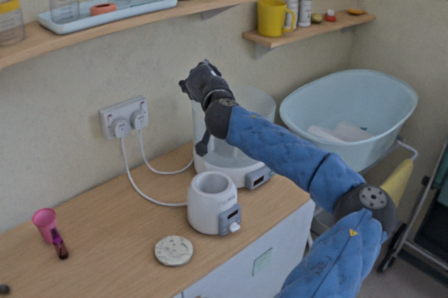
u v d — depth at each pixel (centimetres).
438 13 147.9
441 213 171.2
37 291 81.0
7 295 78.6
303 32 135.7
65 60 91.7
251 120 62.4
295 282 40.9
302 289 39.6
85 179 113.1
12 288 80.5
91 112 104.6
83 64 96.0
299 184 57.8
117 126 106.2
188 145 133.9
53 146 100.1
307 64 170.4
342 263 41.7
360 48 189.2
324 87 169.3
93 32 71.4
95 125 107.5
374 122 179.3
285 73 161.5
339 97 178.6
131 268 89.6
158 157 127.8
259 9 125.3
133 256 92.8
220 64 132.3
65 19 76.1
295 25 136.9
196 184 98.7
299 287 39.8
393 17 167.1
